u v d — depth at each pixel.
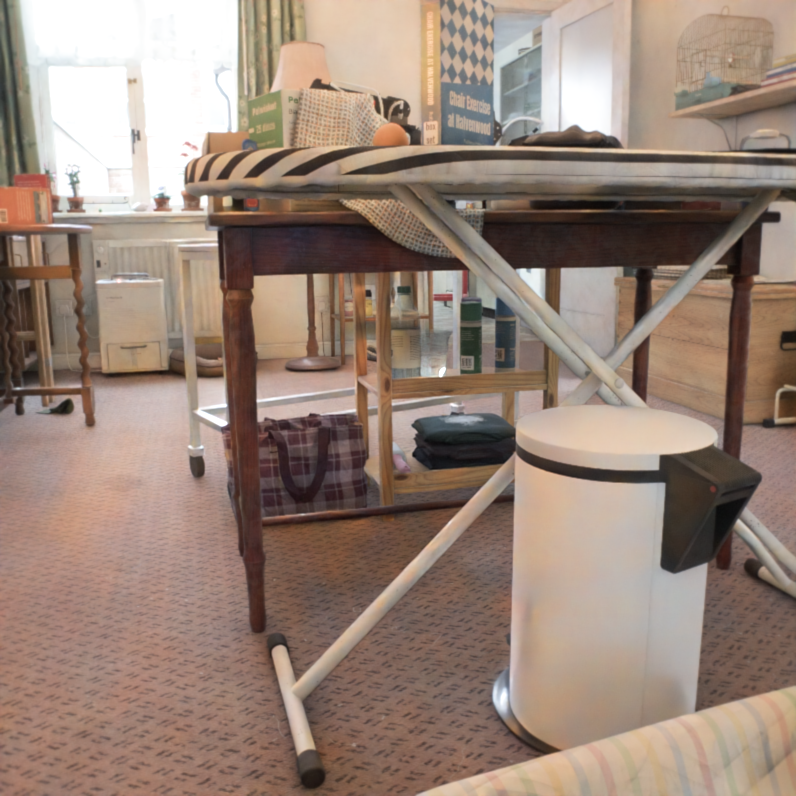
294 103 1.239
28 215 2.634
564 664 1.008
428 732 1.101
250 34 4.130
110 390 3.725
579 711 1.009
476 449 2.069
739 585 1.547
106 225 4.314
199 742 1.084
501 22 6.370
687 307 3.137
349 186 1.118
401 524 1.917
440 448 2.053
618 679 0.986
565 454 0.958
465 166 0.887
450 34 0.927
